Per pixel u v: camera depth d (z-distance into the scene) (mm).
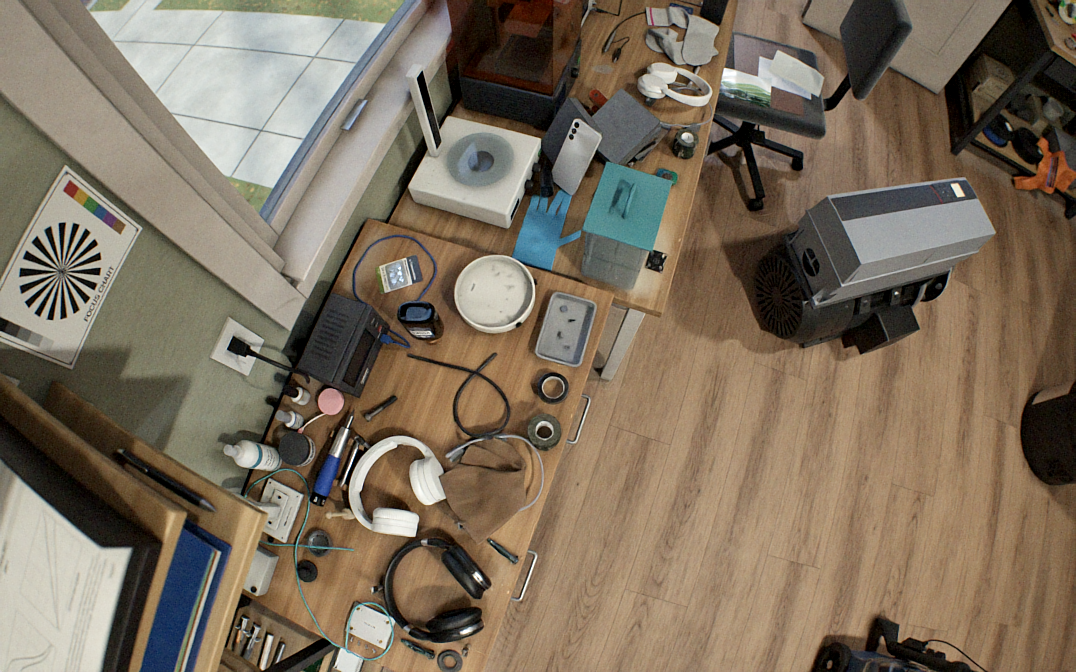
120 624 254
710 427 1751
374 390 942
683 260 1951
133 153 453
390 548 852
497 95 1159
